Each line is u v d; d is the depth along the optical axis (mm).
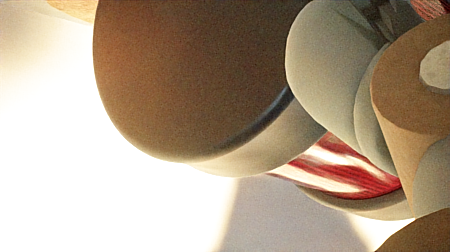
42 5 433
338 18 94
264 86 200
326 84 93
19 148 457
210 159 208
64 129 465
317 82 94
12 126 457
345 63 91
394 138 82
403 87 83
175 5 221
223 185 487
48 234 459
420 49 85
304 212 500
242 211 489
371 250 510
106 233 467
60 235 460
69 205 463
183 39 217
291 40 98
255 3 206
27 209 457
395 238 60
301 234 498
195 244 481
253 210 491
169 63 218
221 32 210
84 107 468
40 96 462
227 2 211
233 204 488
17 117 458
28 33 462
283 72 197
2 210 453
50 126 463
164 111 217
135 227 472
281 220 495
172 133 214
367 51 89
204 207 483
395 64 85
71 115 466
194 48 214
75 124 466
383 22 93
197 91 211
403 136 80
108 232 468
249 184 491
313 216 501
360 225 509
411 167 83
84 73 470
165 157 215
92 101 470
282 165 216
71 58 468
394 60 86
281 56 198
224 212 486
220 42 210
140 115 222
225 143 204
